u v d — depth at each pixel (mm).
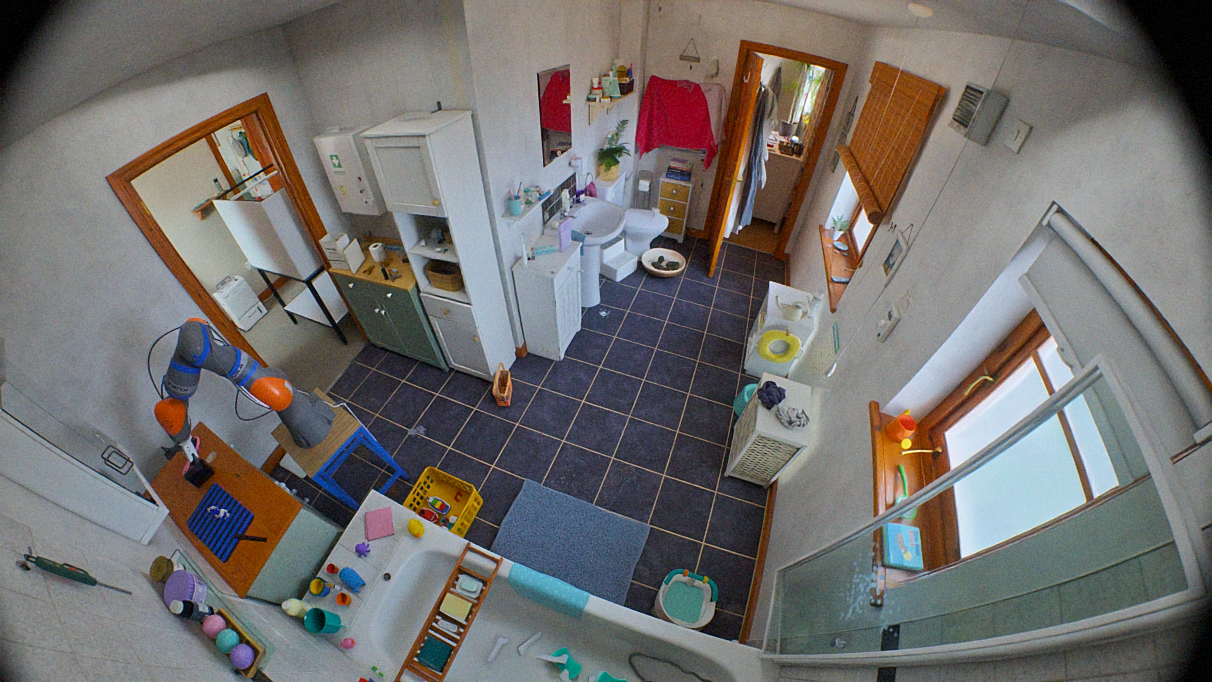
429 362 2751
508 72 1562
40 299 751
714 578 1923
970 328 838
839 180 2347
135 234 1093
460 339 2421
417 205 1642
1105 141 335
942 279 971
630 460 2379
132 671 346
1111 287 360
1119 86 268
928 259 1072
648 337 3036
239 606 957
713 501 2205
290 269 2357
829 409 1727
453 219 1695
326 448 1648
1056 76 428
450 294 2146
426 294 2185
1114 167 326
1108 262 370
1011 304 724
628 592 1891
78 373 978
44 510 459
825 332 2081
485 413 2591
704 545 2041
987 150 742
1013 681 352
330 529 1493
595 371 2819
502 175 1882
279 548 1219
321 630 1151
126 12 265
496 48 1408
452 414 2585
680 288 3430
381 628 1324
